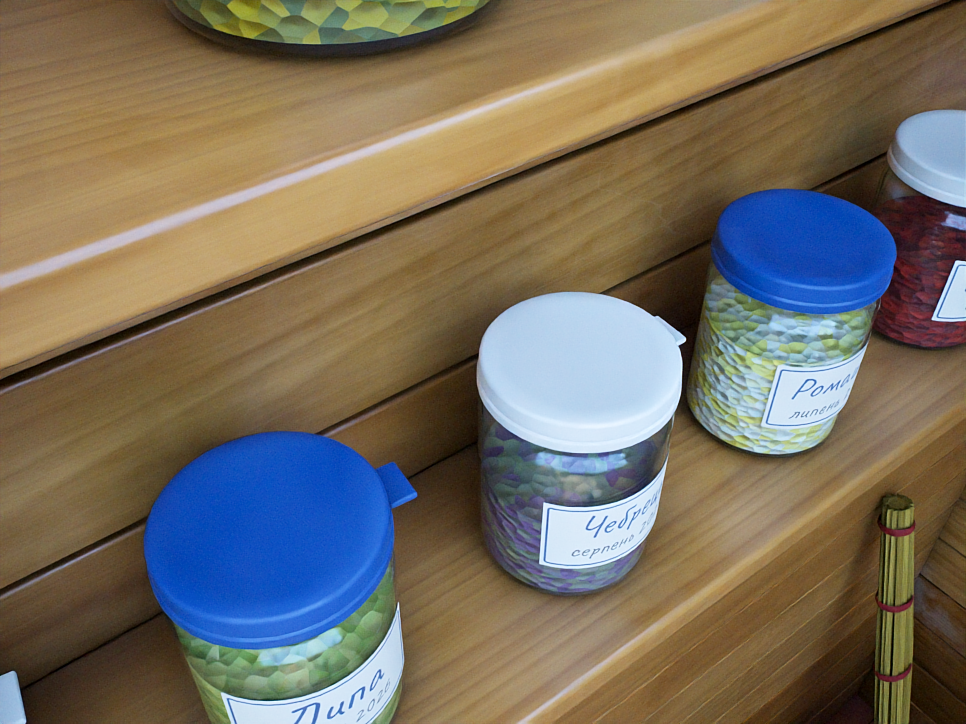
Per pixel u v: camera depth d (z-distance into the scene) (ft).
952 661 5.008
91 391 1.202
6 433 1.160
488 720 1.372
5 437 1.162
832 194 2.109
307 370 1.414
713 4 0.808
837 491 1.692
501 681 1.418
